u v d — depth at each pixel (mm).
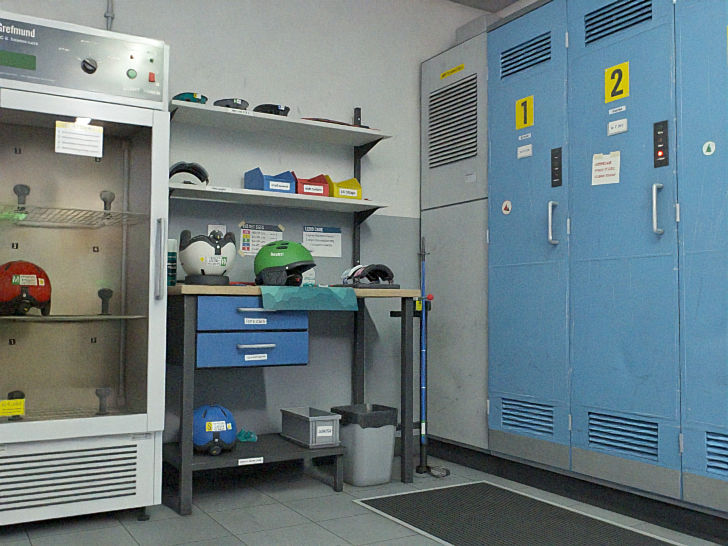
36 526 2529
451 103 3634
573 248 2884
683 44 2479
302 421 3057
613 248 2712
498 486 3110
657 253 2545
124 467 2545
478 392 3399
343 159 3654
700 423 2381
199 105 2956
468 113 3525
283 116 3146
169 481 3149
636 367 2607
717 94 2364
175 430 3171
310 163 3559
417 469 3352
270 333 2852
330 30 3645
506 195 3236
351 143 3578
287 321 2891
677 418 2457
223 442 2831
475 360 3425
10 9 2902
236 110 3036
